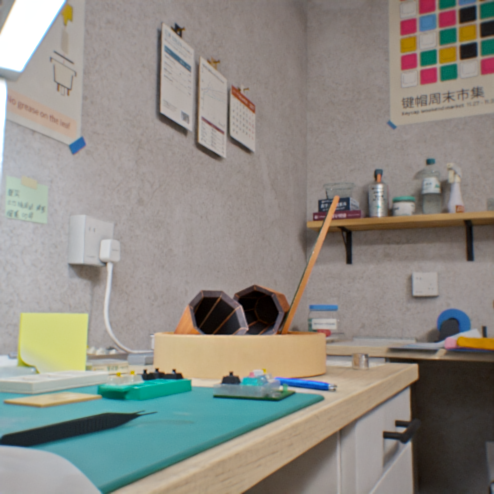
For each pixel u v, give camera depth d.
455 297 2.122
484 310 2.081
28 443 0.318
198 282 1.502
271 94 2.049
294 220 2.232
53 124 1.031
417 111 2.252
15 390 0.543
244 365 0.704
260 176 1.925
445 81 2.225
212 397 0.519
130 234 1.233
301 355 0.733
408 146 2.251
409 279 2.191
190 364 0.720
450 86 2.216
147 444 0.324
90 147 1.124
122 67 1.232
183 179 1.450
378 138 2.300
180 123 1.411
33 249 0.978
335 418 0.512
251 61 1.890
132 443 0.326
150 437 0.343
